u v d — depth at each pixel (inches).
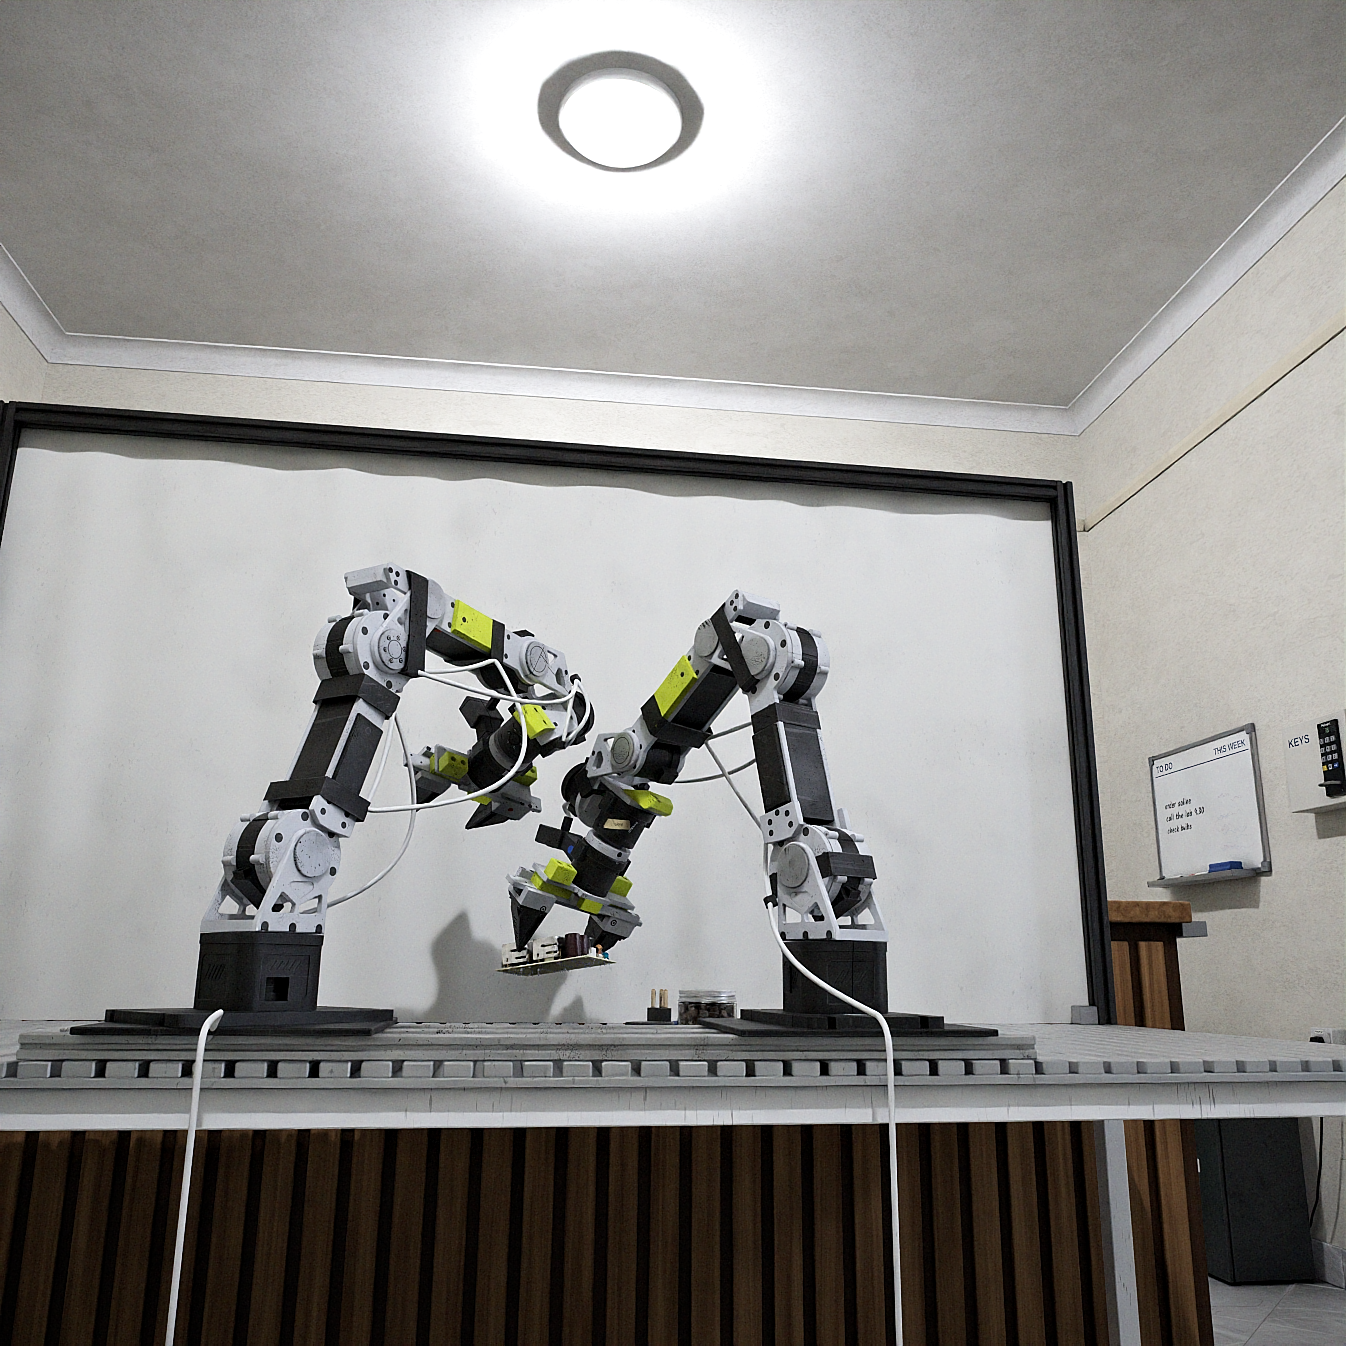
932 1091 38.36
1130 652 165.82
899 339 163.27
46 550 65.68
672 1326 64.14
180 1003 60.82
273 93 118.07
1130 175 129.07
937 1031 38.26
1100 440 177.57
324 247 143.47
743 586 71.75
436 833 65.10
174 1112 34.68
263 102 119.31
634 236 140.87
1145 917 72.91
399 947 63.07
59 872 61.49
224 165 128.80
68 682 63.85
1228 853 139.40
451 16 108.32
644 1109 36.80
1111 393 173.65
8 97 118.70
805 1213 67.00
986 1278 67.00
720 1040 37.79
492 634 50.70
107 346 165.32
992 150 125.42
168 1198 62.80
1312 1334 101.46
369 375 170.62
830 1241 66.39
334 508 68.73
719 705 51.89
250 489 68.47
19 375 156.53
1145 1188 69.53
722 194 133.06
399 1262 63.14
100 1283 61.16
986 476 74.66
